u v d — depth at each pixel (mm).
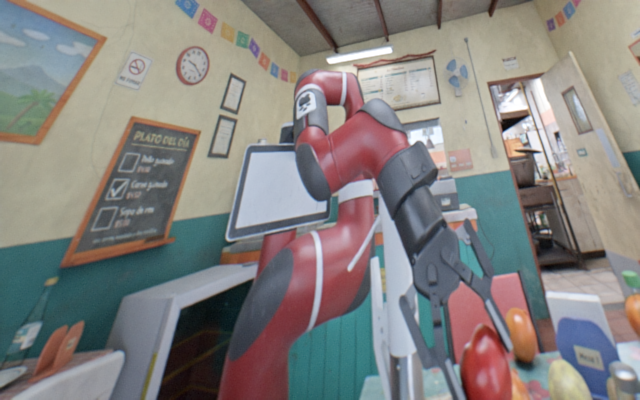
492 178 2913
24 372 880
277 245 535
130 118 1627
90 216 1376
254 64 2942
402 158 386
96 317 1362
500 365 254
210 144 2212
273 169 597
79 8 1446
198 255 1979
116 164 1523
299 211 596
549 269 3343
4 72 1155
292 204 592
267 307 433
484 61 3653
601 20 2640
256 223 534
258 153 590
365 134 420
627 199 2199
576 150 2838
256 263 1393
